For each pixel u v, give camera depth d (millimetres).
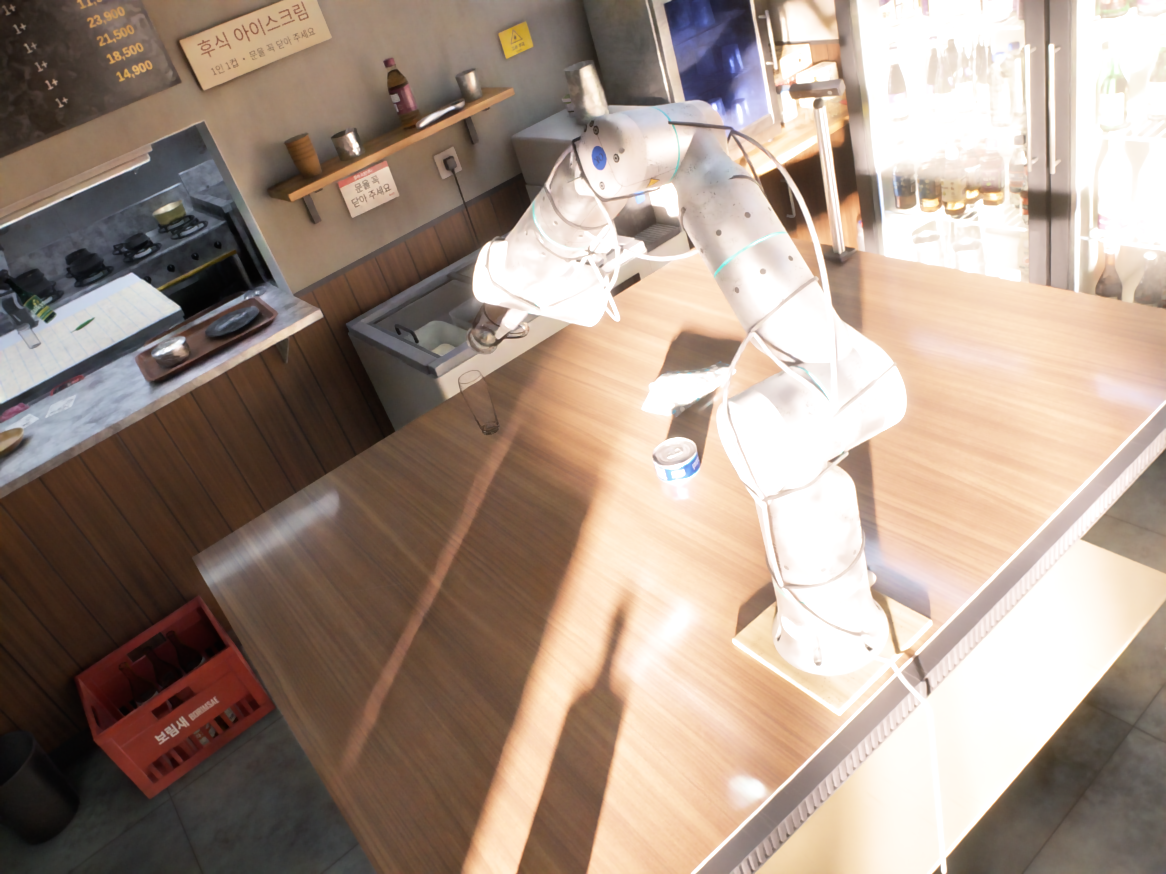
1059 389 1534
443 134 2930
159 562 2777
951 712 1819
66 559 2604
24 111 2216
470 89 2794
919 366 1708
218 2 2413
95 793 2648
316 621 1601
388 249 2934
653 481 1654
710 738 1166
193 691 2554
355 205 2809
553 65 3101
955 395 1604
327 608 1623
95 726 2473
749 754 1129
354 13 2641
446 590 1568
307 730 1385
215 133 2510
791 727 1144
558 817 1134
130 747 2485
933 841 1616
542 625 1428
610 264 2635
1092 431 1425
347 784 1275
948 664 1189
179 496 2755
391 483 1913
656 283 2349
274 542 1855
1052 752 1916
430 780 1239
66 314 3878
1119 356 1559
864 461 1529
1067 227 2433
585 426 1876
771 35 3035
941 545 1322
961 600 1229
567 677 1323
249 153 2582
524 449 1871
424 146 2903
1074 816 1792
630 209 3031
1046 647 1876
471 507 1754
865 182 2898
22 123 2221
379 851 1167
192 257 4846
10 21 2142
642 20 2830
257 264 5089
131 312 3596
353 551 1747
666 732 1193
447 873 1113
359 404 3038
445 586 1578
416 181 2923
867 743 1115
